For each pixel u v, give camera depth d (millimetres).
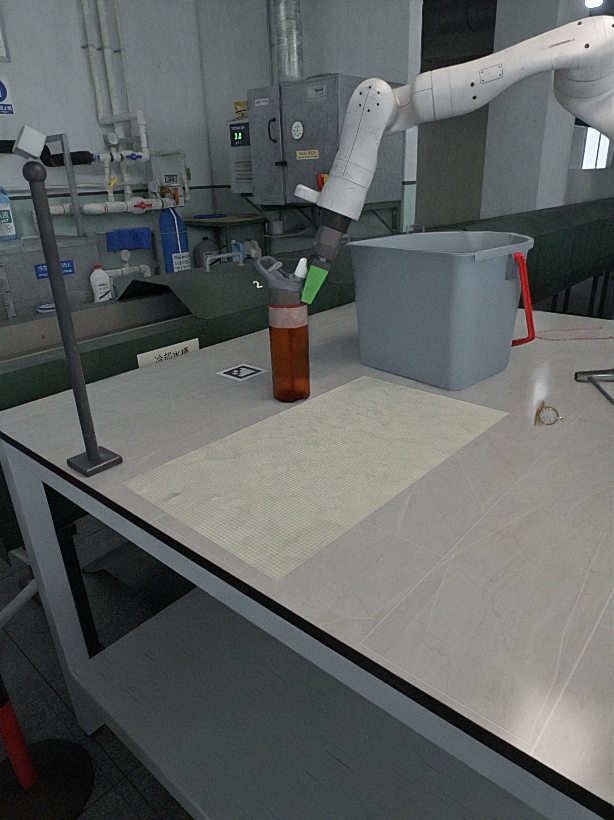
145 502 739
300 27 2879
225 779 1013
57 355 1238
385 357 1167
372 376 1162
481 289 1003
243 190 3452
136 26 3440
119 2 3327
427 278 1009
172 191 3410
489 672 471
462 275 961
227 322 1547
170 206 3543
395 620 530
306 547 638
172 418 994
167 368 1256
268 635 1332
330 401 1042
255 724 1114
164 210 3595
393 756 1043
